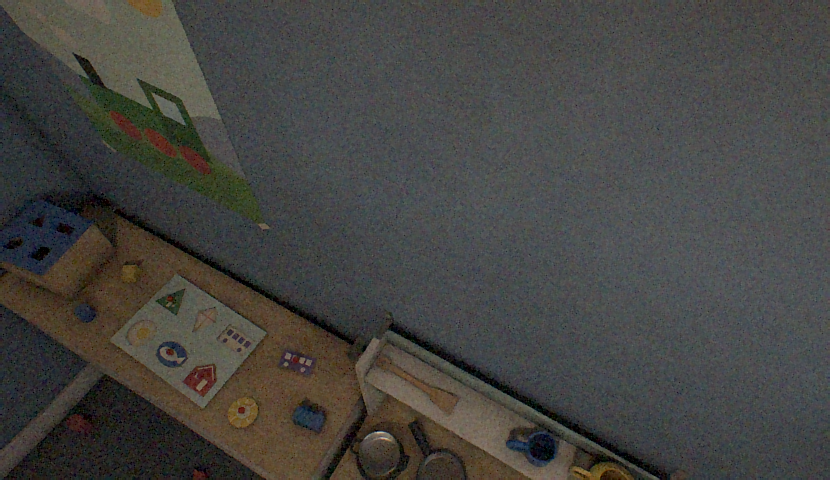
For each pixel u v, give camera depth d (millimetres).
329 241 1020
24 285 1476
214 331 1391
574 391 960
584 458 1064
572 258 681
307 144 802
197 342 1377
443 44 534
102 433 1883
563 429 1045
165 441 1865
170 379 1329
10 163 1400
